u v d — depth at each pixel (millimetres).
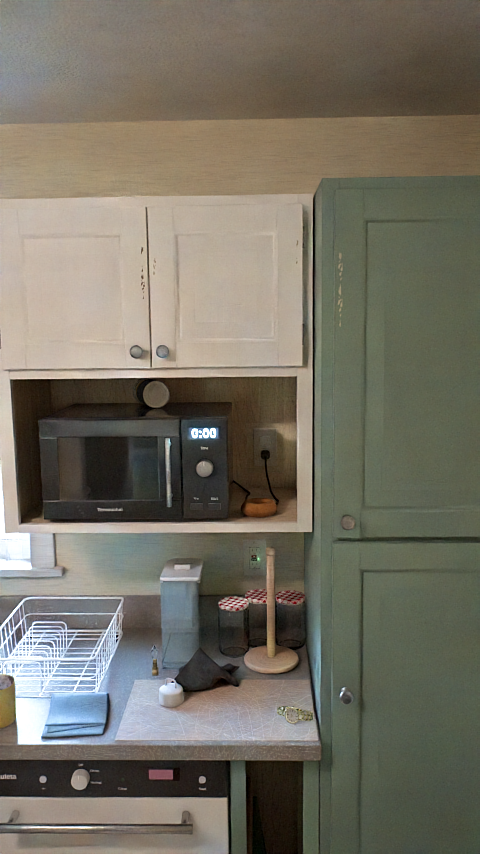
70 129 2025
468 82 1719
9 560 2267
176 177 2037
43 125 2025
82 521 1816
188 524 1767
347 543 1560
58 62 1551
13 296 1678
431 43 1472
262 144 2018
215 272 1660
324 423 1541
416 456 1529
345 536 1557
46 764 1656
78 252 1662
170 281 1664
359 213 1458
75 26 1364
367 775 1643
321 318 1510
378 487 1543
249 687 1841
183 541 2192
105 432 1749
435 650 1591
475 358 1496
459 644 1588
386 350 1498
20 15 1312
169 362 1691
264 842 2210
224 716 1708
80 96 1786
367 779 1645
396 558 1561
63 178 2045
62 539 2200
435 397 1510
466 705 1608
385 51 1512
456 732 1618
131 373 1716
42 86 1707
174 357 1689
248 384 2107
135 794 1662
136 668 1955
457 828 1652
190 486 1763
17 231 1656
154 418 1754
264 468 2153
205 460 1738
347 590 1574
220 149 2023
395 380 1507
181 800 1666
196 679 1814
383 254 1471
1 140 2034
